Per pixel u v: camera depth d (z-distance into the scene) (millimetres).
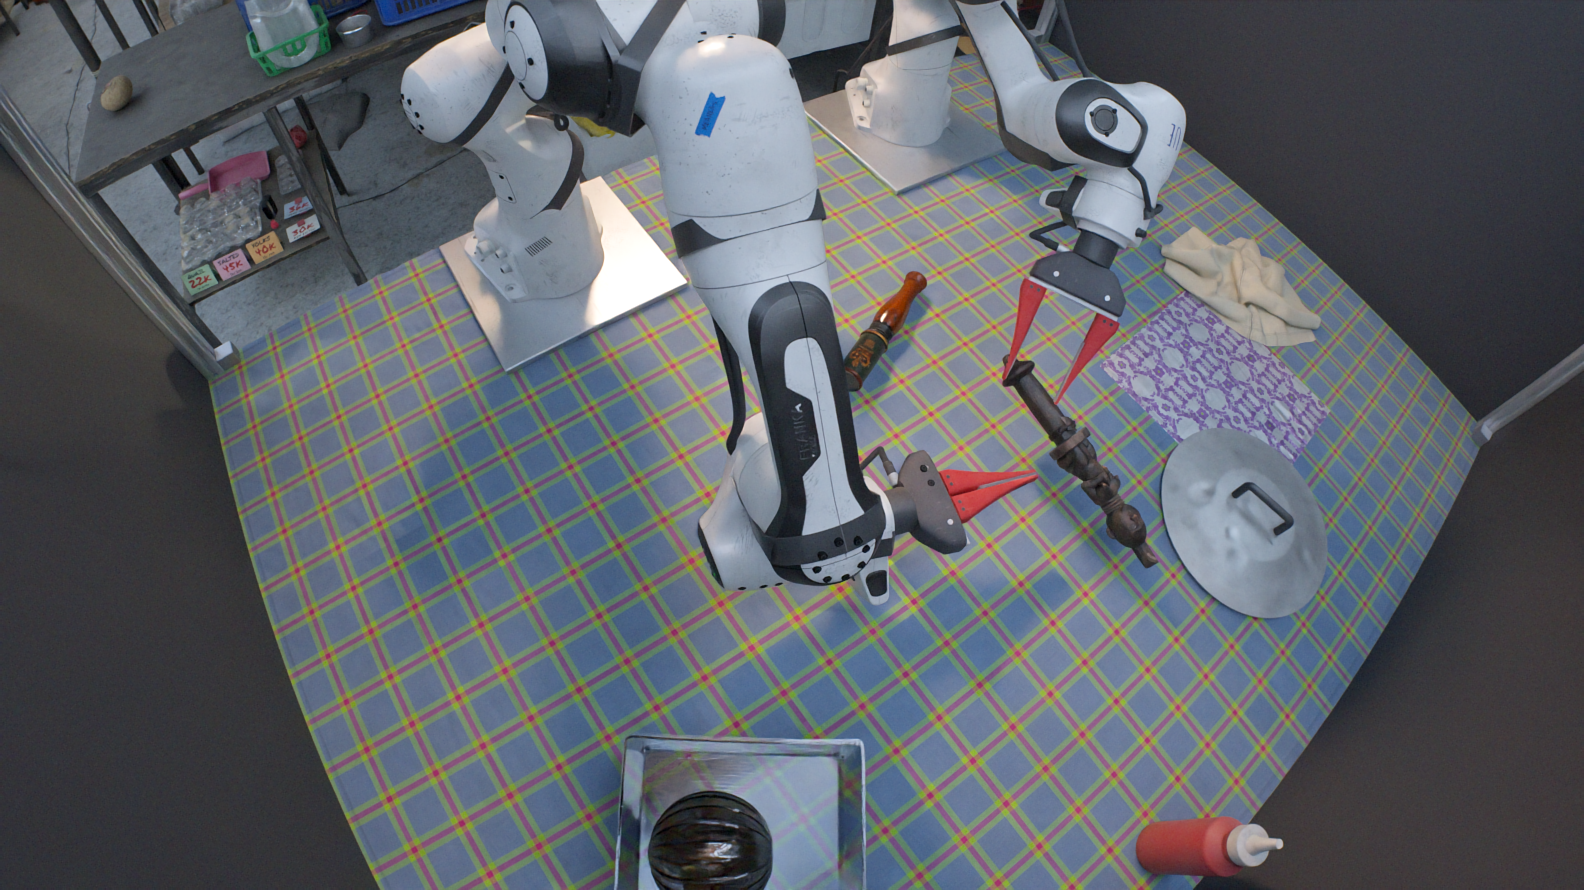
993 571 815
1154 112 670
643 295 971
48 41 2850
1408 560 852
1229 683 755
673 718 710
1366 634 791
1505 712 439
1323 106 1019
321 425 848
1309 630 793
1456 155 851
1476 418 1004
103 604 419
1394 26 835
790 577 560
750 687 732
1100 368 980
